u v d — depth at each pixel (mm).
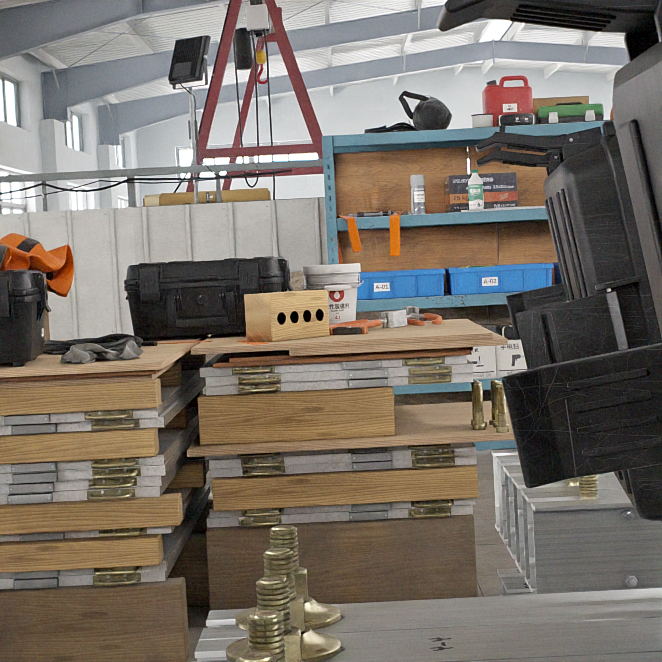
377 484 4515
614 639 1888
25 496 4038
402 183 8143
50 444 4015
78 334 8302
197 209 8269
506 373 7687
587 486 2921
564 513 2890
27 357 4067
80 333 8306
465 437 4429
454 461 4558
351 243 7604
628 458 809
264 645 1557
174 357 4268
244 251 8279
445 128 7716
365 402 4509
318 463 4552
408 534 4523
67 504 4010
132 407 4006
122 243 8281
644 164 712
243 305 4993
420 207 7761
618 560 2894
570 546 2893
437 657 1848
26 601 4038
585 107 7743
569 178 1576
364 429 4513
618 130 740
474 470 4513
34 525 4010
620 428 808
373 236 8158
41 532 4012
